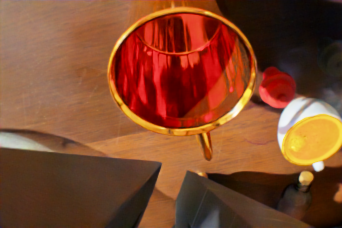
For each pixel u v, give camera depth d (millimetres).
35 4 280
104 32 299
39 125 360
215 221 58
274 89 295
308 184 390
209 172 409
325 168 414
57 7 283
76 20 291
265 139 380
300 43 309
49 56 311
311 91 342
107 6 285
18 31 294
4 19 286
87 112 351
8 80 325
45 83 329
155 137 374
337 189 442
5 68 316
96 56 313
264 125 368
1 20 286
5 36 296
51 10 284
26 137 370
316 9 289
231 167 405
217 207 60
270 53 316
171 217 462
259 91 341
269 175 416
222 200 59
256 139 380
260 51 314
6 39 298
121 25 296
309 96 346
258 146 386
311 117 304
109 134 370
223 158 396
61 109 348
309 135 318
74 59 314
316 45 311
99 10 287
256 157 397
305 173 393
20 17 286
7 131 364
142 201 65
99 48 308
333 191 444
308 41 308
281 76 298
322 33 303
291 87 294
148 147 382
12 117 353
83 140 374
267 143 384
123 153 387
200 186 74
